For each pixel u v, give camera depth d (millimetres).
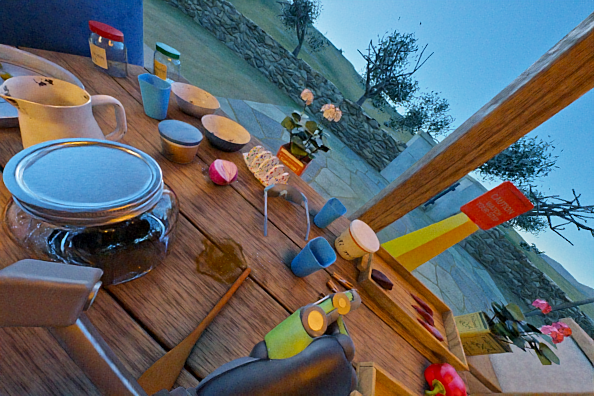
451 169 530
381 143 4869
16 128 261
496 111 428
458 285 2922
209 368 219
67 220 135
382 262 606
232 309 279
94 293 61
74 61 430
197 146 403
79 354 55
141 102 473
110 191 159
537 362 736
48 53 397
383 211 691
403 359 395
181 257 286
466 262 4214
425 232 1124
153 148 397
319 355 103
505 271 4932
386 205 674
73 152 161
